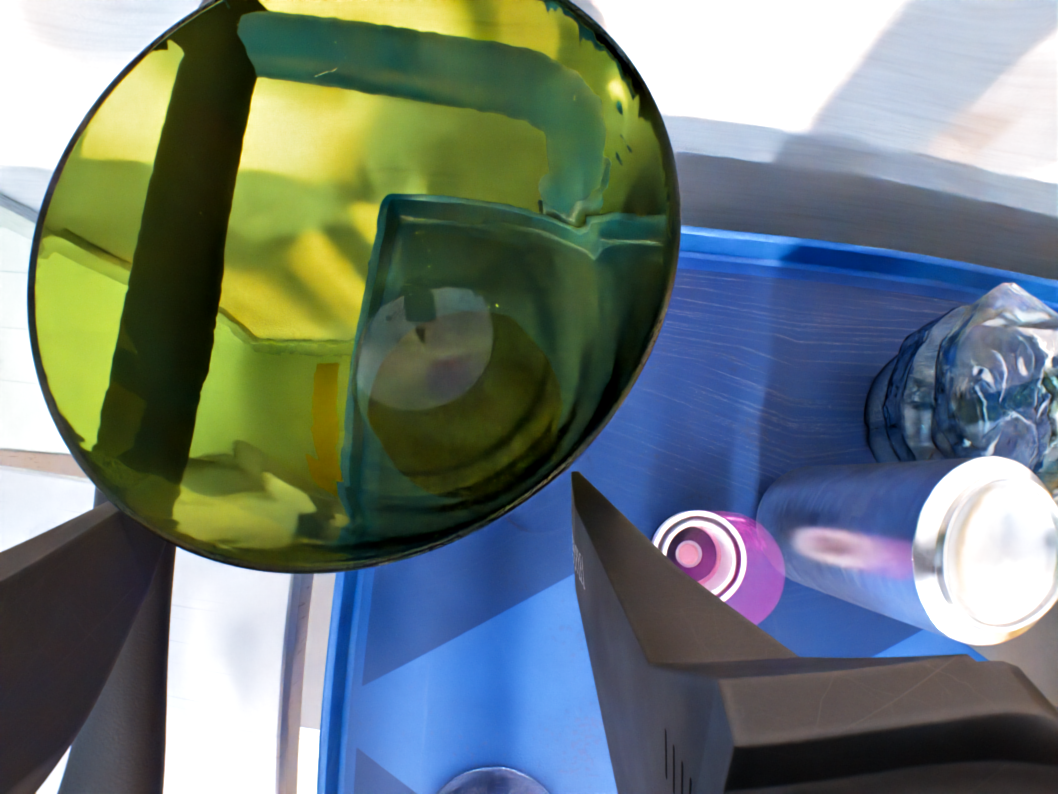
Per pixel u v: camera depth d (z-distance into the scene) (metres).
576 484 0.117
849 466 0.262
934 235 0.429
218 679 0.344
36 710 0.091
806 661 0.062
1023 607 0.175
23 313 1.225
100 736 0.174
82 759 0.174
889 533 0.195
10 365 1.212
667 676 0.062
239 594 0.350
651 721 0.070
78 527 0.102
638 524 0.317
